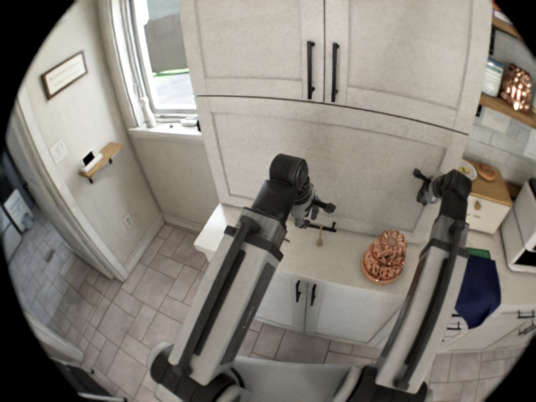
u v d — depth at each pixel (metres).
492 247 0.863
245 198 1.067
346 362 1.373
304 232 1.010
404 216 0.868
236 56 0.666
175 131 1.450
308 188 0.534
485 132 0.871
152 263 1.963
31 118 0.799
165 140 1.576
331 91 0.613
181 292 1.779
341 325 1.210
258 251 0.404
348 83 0.625
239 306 0.372
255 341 1.518
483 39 0.384
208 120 0.848
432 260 0.393
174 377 0.324
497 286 0.715
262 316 1.459
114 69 1.253
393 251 0.743
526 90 0.515
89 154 1.264
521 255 0.766
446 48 0.459
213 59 0.690
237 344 0.391
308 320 1.257
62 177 1.146
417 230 0.879
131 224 1.827
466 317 0.762
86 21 0.916
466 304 0.713
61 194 1.143
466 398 0.955
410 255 0.897
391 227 0.919
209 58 0.690
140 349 1.405
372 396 0.295
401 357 0.325
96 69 1.183
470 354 1.211
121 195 1.716
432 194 0.598
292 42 0.595
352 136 0.735
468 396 0.961
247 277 0.389
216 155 0.949
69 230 1.366
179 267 1.942
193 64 0.709
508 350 1.100
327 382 0.459
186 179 1.777
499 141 0.859
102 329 1.467
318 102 0.699
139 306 1.665
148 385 1.205
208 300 0.355
